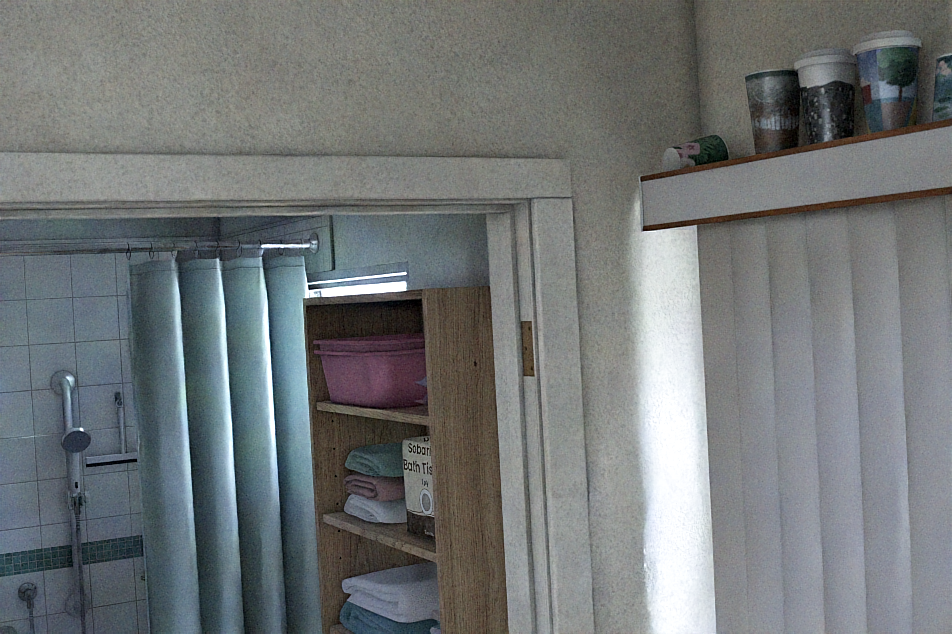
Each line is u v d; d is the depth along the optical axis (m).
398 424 2.809
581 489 1.823
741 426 1.795
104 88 1.487
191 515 3.169
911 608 1.532
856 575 1.609
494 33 1.775
